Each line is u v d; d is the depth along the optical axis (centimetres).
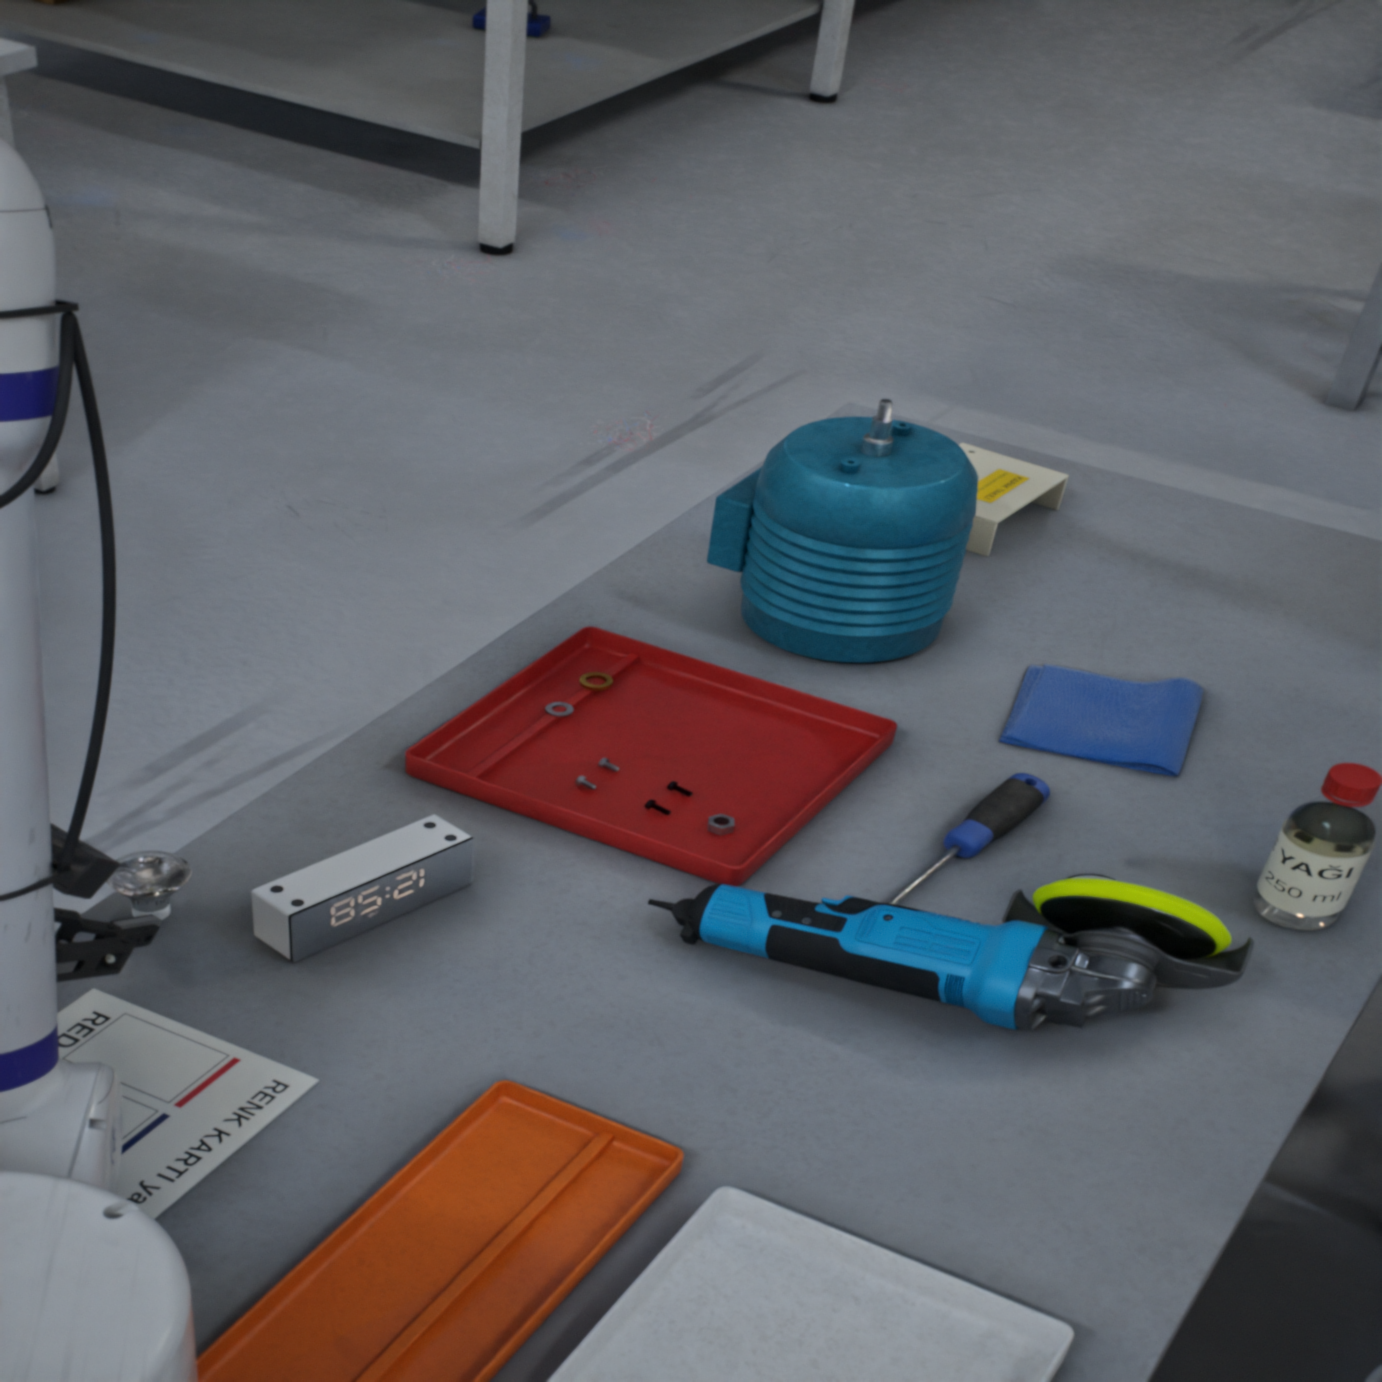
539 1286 118.1
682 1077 132.9
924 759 164.3
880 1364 115.5
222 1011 134.9
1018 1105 133.2
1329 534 200.5
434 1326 115.4
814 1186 126.2
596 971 140.7
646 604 180.6
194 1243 119.2
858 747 164.5
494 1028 135.4
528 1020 136.2
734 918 140.3
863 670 174.4
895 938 137.3
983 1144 130.1
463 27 467.2
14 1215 86.0
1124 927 137.7
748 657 174.8
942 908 149.0
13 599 101.3
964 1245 123.3
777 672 173.2
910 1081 134.2
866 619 170.6
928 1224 124.4
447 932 142.8
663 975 140.8
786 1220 121.2
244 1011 135.0
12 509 100.0
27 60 283.2
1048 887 137.4
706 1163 127.0
